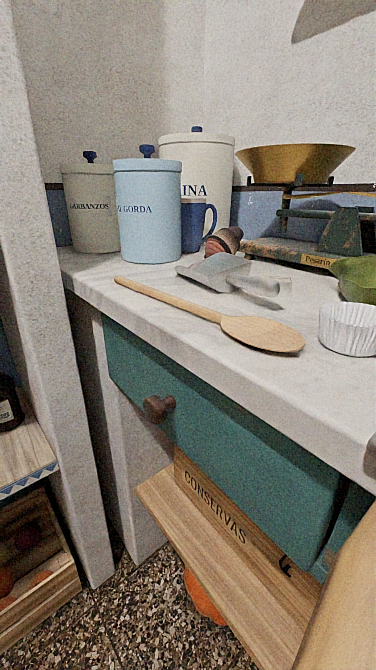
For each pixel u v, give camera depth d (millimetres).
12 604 665
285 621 497
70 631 732
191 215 621
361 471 173
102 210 621
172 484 729
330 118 625
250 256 608
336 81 598
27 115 368
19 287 429
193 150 675
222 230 556
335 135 626
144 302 371
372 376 224
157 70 754
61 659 688
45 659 688
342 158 485
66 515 798
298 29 626
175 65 779
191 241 651
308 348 264
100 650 702
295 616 491
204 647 708
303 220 730
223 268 462
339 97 602
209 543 607
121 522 849
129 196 518
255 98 741
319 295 401
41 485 968
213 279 389
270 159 482
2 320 698
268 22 669
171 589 811
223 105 819
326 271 525
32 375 534
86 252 656
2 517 871
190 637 724
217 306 360
